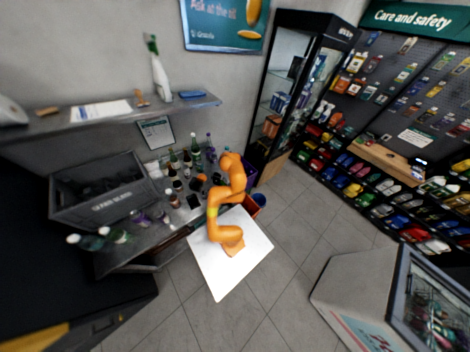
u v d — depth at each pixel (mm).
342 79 1754
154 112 607
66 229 629
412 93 1361
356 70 1619
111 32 501
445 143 1402
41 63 449
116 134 747
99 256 652
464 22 1041
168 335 1028
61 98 531
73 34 451
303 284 1380
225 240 573
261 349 1048
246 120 1418
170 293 1193
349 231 1862
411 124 1535
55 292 455
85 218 623
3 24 366
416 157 1583
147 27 551
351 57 1614
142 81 664
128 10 491
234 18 718
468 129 1201
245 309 1194
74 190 726
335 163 2080
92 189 744
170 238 1191
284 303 1259
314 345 1100
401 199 1639
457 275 1438
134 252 686
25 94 469
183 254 1409
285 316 1198
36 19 392
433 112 1343
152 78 681
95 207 620
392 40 1378
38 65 447
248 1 703
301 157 2514
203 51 742
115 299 683
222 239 568
